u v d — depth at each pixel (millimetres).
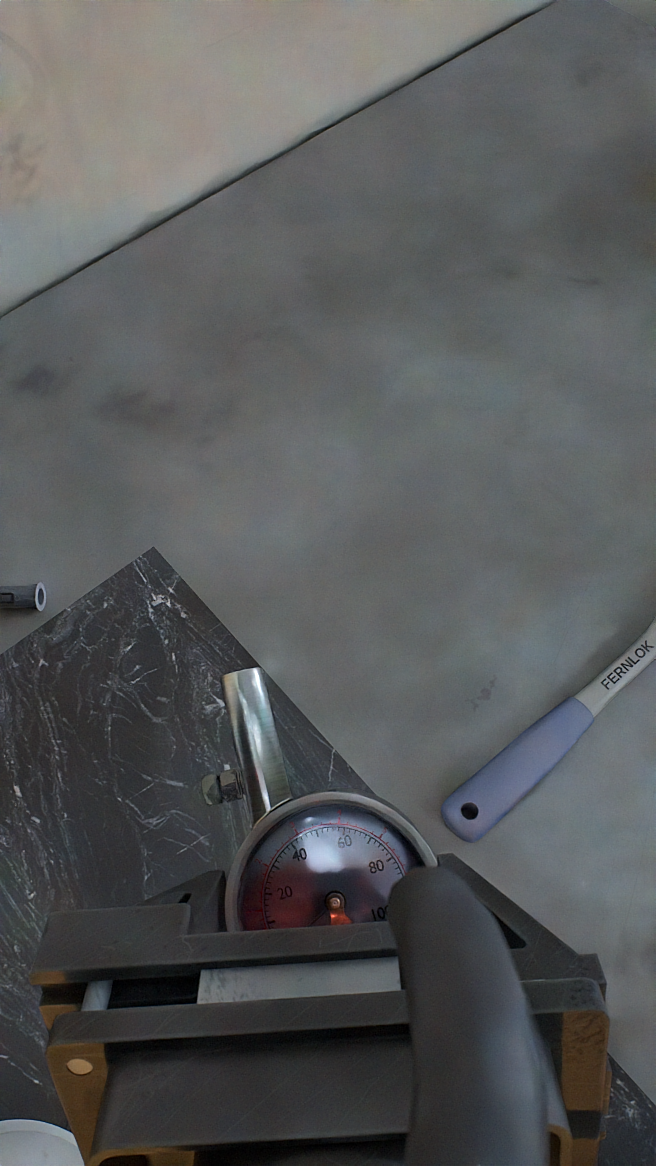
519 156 645
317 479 515
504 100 677
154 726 446
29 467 525
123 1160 168
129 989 188
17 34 488
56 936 190
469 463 518
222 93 607
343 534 497
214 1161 159
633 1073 369
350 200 627
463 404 538
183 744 441
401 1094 155
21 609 481
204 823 422
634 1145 356
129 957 183
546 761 421
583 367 550
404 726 444
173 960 181
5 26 481
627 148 647
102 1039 166
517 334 564
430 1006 51
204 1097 158
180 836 420
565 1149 152
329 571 487
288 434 531
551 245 601
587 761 433
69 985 188
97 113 554
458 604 475
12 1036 381
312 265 598
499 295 580
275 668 461
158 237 615
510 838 417
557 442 523
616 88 680
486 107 673
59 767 437
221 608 478
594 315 570
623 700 447
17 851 418
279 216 621
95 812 426
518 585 479
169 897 221
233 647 465
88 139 562
